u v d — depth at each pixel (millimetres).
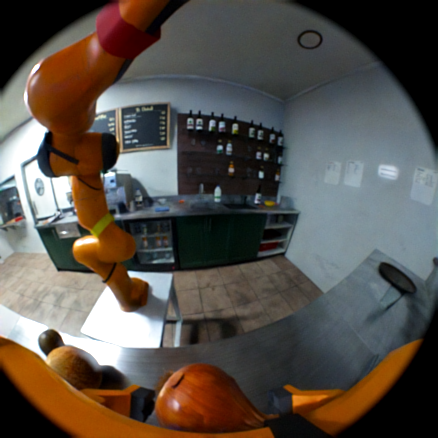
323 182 1153
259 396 111
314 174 1265
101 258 329
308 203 1454
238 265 1828
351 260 835
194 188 1776
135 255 1430
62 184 1248
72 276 1268
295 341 211
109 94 895
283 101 1281
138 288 510
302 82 724
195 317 1069
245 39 366
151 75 883
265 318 1014
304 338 210
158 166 1561
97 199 285
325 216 1196
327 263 1163
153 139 1357
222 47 508
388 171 353
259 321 993
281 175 1922
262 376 151
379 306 172
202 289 1412
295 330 240
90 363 104
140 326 402
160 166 1566
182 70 882
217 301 1254
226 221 1461
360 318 183
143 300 521
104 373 125
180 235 1416
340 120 647
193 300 1261
